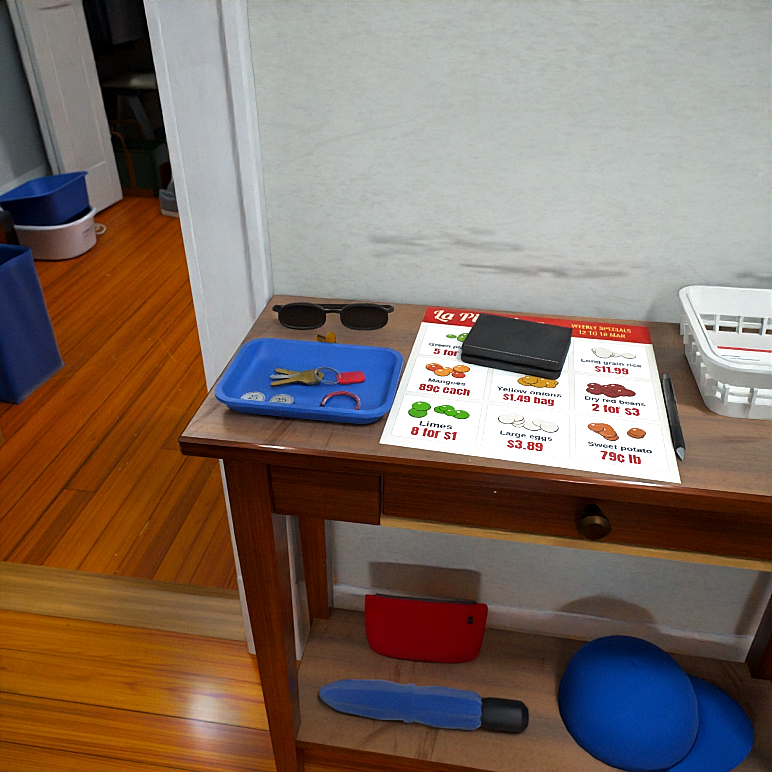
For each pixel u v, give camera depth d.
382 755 0.990
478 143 0.819
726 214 0.820
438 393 0.737
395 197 0.869
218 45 0.789
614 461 0.646
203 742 1.231
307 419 0.699
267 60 0.807
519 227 0.865
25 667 1.355
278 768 1.041
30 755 1.214
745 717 1.019
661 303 0.890
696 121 0.772
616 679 0.972
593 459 0.648
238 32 0.768
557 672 1.098
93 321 2.518
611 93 0.770
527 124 0.800
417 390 0.741
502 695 1.065
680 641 1.193
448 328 0.856
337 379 0.748
